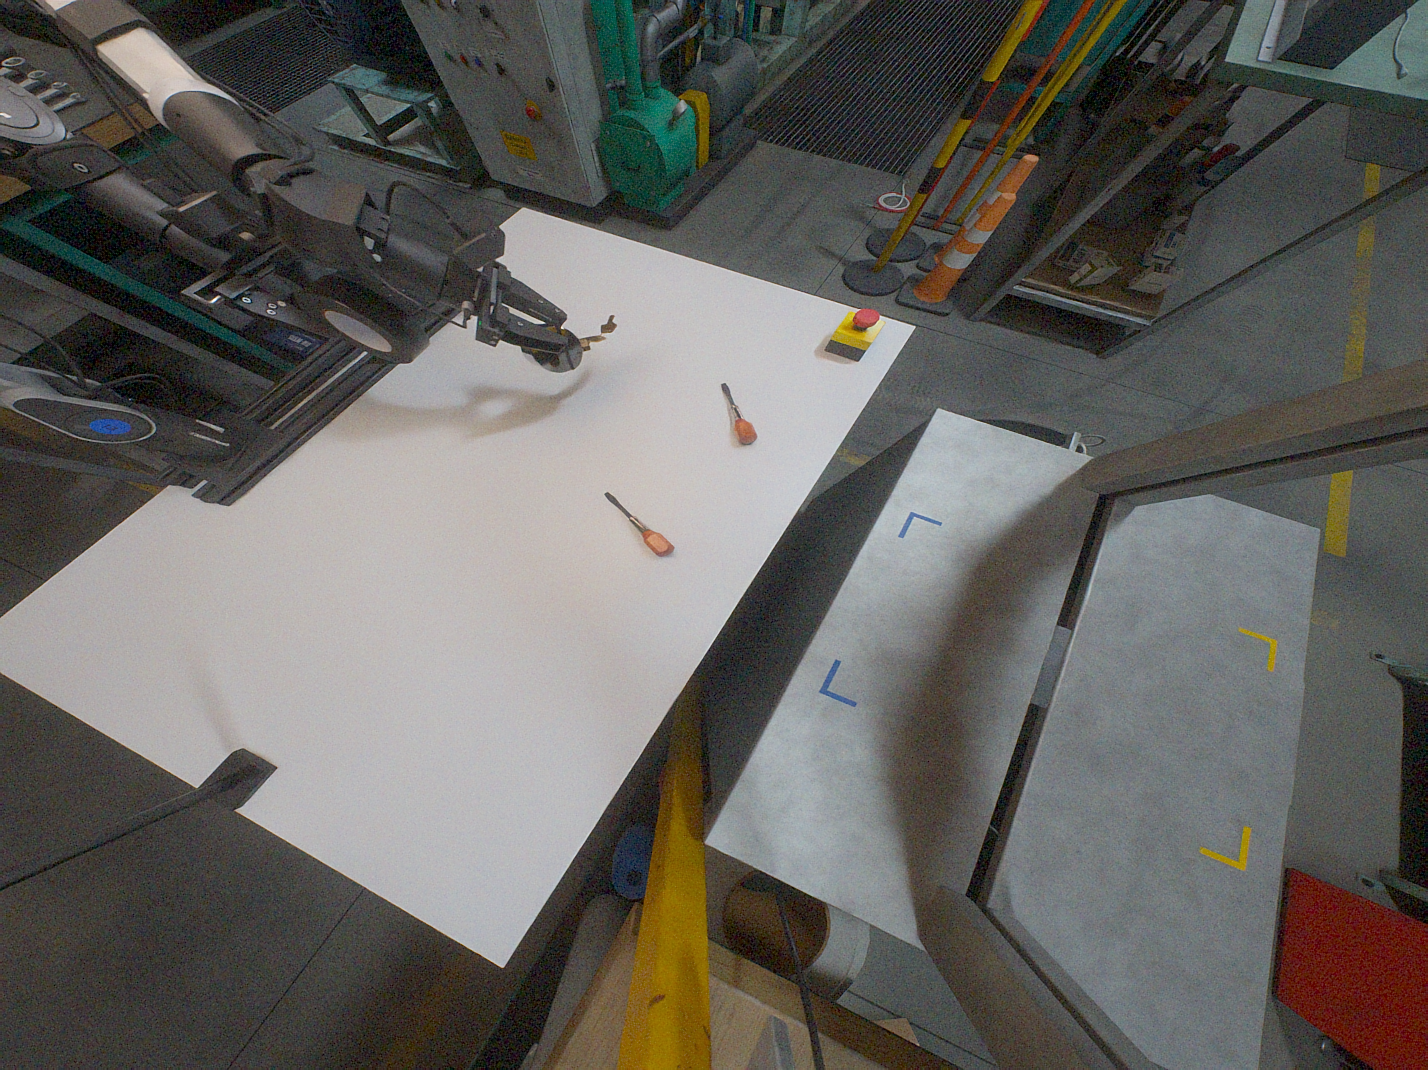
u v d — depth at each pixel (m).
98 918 0.974
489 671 0.476
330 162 1.999
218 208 0.310
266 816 0.424
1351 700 1.167
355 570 0.517
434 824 0.423
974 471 0.557
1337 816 1.067
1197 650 0.475
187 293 0.344
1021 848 0.406
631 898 0.759
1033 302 1.705
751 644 0.797
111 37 0.244
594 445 0.584
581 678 0.474
